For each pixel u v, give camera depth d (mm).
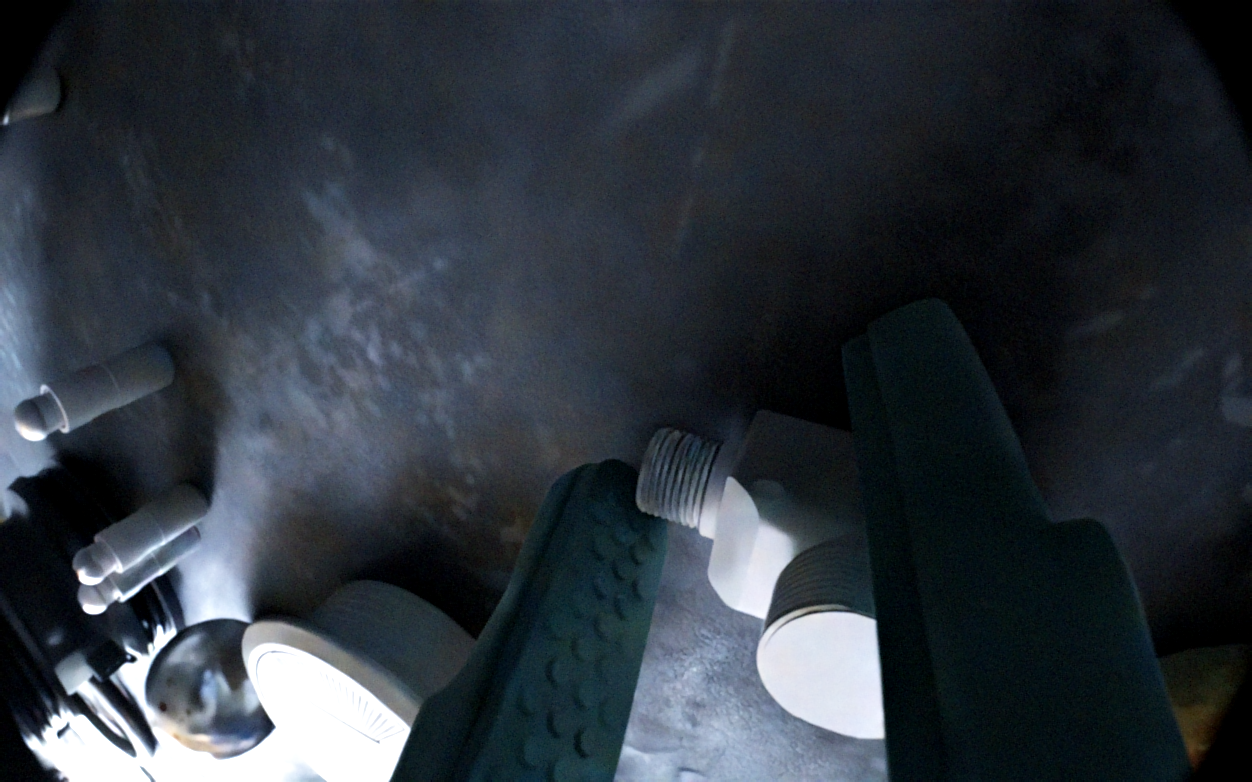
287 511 143
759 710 108
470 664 61
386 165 89
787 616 54
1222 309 55
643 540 81
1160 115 51
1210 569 66
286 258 106
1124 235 57
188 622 212
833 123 64
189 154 105
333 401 118
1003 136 58
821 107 64
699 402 85
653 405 89
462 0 74
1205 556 66
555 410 96
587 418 94
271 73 90
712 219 74
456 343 98
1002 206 61
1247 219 50
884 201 65
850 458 72
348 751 130
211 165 104
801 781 112
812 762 108
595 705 62
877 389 52
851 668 53
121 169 116
